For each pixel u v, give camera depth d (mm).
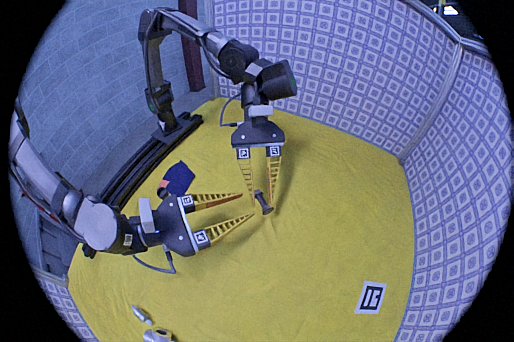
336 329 148
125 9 585
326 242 304
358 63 369
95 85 923
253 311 198
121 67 1204
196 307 188
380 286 201
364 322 141
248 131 269
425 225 241
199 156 465
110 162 1442
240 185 403
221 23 433
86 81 742
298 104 612
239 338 147
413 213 326
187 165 438
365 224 328
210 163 448
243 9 363
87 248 158
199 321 165
